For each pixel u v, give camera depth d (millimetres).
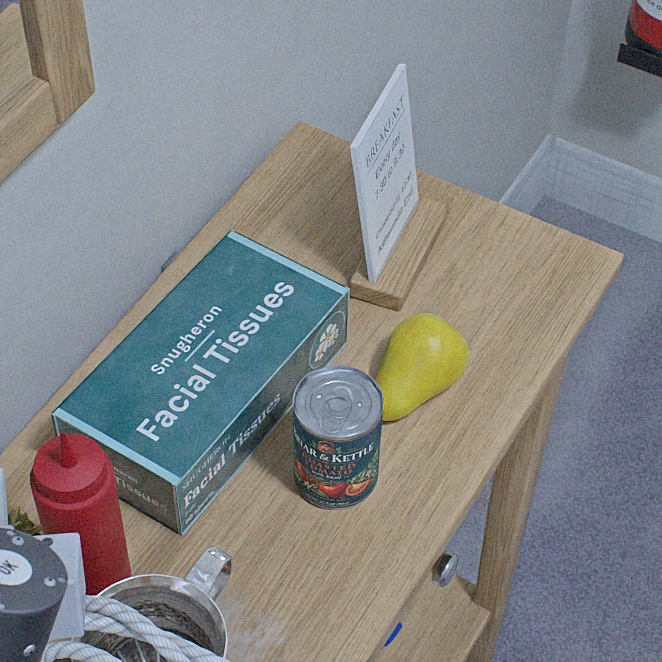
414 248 1310
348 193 1382
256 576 1128
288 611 1110
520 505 1584
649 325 2322
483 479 1191
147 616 1016
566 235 1352
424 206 1343
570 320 1290
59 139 1113
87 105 1127
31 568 691
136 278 1322
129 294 1324
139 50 1161
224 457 1150
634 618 2002
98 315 1288
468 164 2086
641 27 1991
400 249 1309
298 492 1176
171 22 1187
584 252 1340
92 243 1225
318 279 1222
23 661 686
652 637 1984
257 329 1187
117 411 1135
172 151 1281
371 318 1288
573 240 1349
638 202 2396
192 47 1235
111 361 1166
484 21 1882
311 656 1087
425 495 1175
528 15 2040
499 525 1634
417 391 1197
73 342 1268
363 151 1184
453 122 1944
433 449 1203
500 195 2310
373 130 1195
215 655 944
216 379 1155
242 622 1104
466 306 1298
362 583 1125
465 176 2098
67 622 777
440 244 1343
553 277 1320
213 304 1203
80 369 1249
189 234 1381
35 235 1140
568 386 2245
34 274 1163
